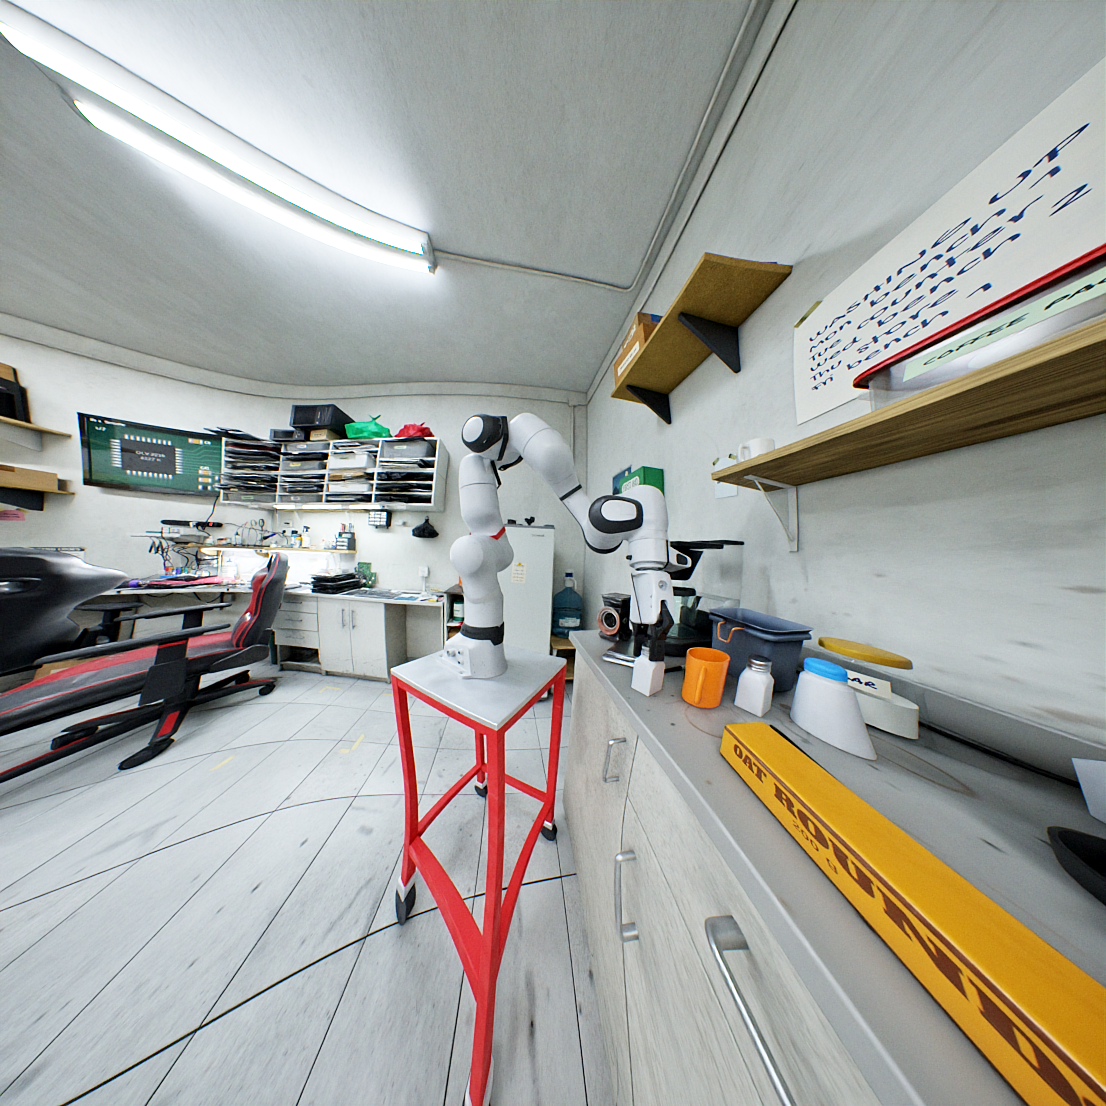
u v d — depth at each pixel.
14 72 0.975
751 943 0.194
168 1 0.806
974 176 0.380
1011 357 0.223
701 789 0.214
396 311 1.375
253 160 0.945
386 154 0.880
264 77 0.840
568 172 0.867
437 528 2.246
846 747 0.267
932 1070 0.131
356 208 0.980
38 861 0.819
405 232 1.010
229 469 1.675
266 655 1.285
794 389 0.500
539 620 1.728
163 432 1.859
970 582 0.325
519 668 0.689
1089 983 0.137
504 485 2.324
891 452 0.336
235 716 1.218
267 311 1.415
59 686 1.039
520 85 0.771
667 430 1.094
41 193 1.218
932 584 0.342
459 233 1.011
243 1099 0.497
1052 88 0.360
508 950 0.561
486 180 0.889
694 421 0.895
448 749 1.182
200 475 1.875
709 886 0.222
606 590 1.842
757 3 0.728
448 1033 0.506
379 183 0.929
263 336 1.576
